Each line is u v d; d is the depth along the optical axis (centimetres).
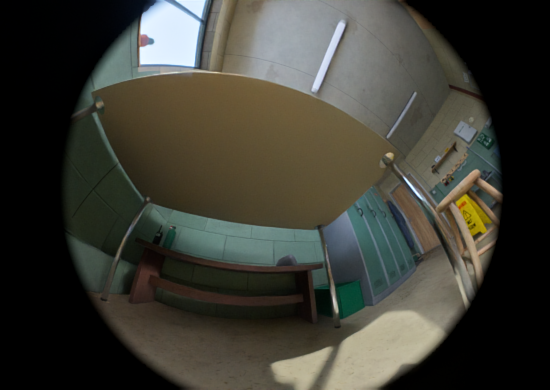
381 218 123.1
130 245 39.8
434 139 145.6
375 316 34.4
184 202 58.1
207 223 105.7
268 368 13.7
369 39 72.5
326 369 11.0
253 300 60.8
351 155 40.4
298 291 78.9
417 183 206.1
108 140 20.4
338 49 96.2
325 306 63.2
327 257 68.4
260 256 101.7
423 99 114.9
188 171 42.0
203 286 66.9
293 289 87.0
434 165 143.4
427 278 40.2
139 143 27.8
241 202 59.1
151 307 29.1
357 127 32.1
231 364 13.3
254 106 27.7
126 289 25.1
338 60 109.1
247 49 98.8
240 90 24.1
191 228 95.7
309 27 76.0
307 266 76.3
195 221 101.9
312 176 48.0
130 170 35.9
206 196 54.6
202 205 60.5
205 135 32.1
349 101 156.5
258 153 39.1
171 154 34.9
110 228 25.9
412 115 149.3
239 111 28.3
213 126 30.4
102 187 21.8
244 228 116.4
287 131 33.8
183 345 14.6
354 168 45.2
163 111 23.0
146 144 29.1
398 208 247.2
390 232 109.6
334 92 148.1
